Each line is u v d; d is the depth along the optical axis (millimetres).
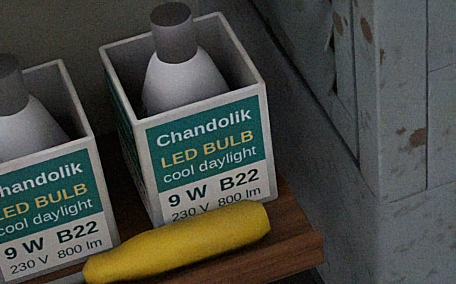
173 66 616
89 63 688
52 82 650
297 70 794
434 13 615
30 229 619
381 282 752
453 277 765
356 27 636
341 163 749
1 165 587
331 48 702
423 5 609
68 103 662
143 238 626
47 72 645
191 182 637
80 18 666
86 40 677
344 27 655
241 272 629
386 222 711
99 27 675
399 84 639
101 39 680
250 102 615
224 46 666
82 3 661
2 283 637
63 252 638
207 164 632
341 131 725
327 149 771
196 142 620
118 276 622
